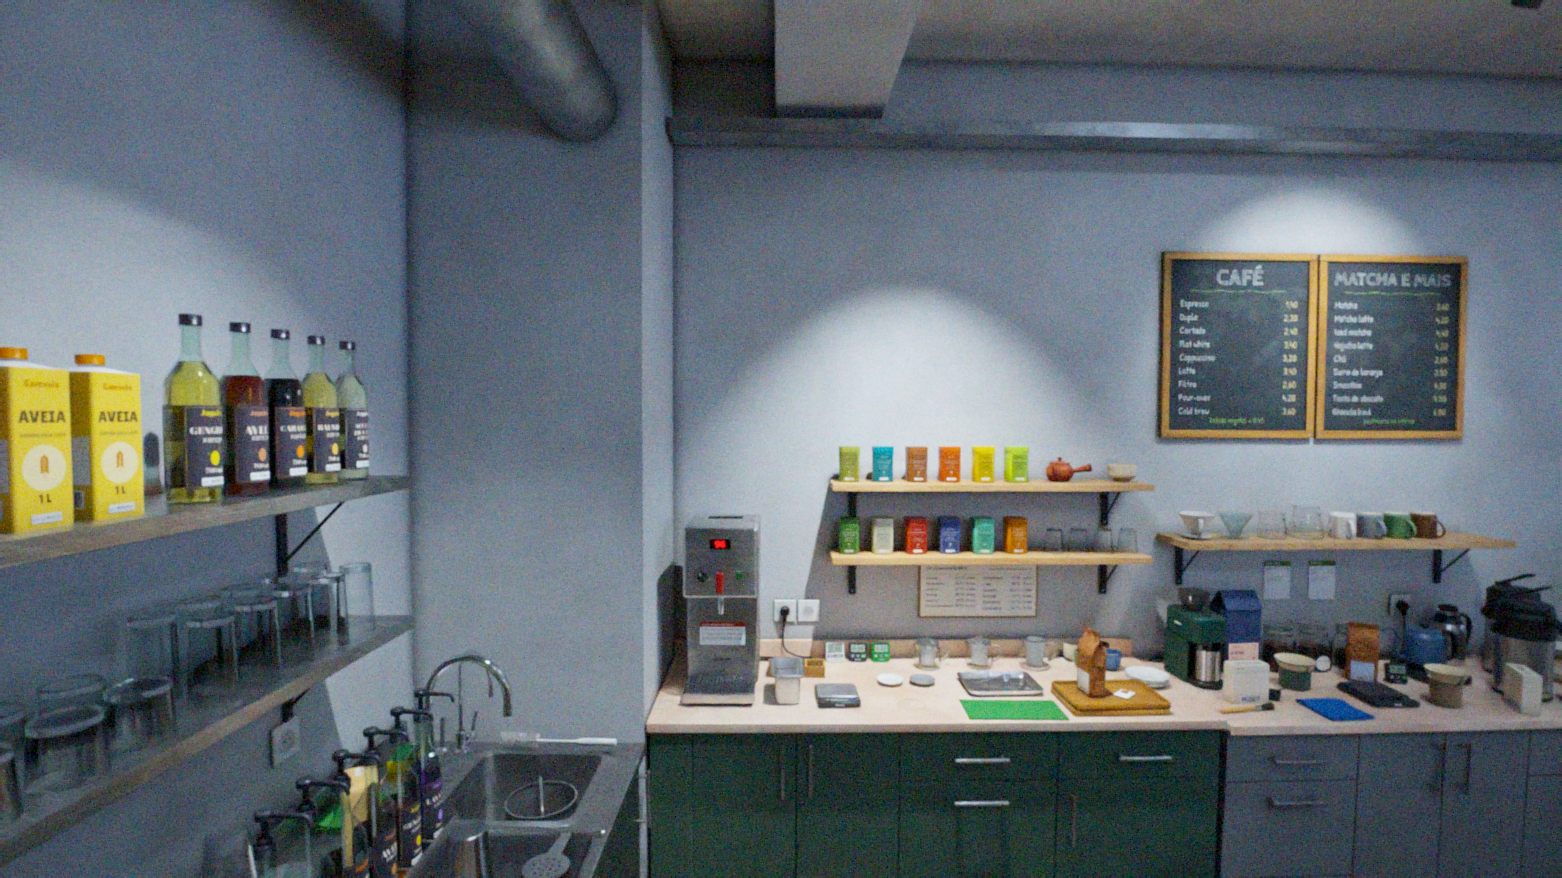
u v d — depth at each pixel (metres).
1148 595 2.672
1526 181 2.631
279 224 1.484
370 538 1.831
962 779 2.097
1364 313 2.632
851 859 2.103
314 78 1.590
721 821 2.094
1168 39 2.418
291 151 1.518
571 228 2.008
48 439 0.816
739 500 2.642
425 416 2.022
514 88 1.992
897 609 2.663
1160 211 2.621
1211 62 2.571
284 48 1.489
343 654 1.327
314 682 1.241
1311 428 2.637
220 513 1.028
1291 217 2.627
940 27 2.364
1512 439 2.666
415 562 2.037
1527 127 2.624
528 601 2.045
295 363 1.539
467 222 2.004
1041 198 2.614
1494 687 2.312
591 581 2.044
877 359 2.629
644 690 2.066
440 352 2.016
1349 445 2.660
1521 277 2.644
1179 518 2.663
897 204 2.610
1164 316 2.616
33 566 0.980
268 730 1.452
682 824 2.093
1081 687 2.227
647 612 2.114
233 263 1.357
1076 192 2.615
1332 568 2.674
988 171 2.609
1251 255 2.612
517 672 2.052
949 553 2.524
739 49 2.515
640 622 2.050
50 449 0.819
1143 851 2.112
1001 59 2.574
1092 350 2.637
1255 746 2.104
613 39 1.990
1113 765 2.101
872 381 2.632
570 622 2.048
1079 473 2.652
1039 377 2.638
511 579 2.042
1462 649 2.560
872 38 1.959
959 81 2.596
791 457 2.639
